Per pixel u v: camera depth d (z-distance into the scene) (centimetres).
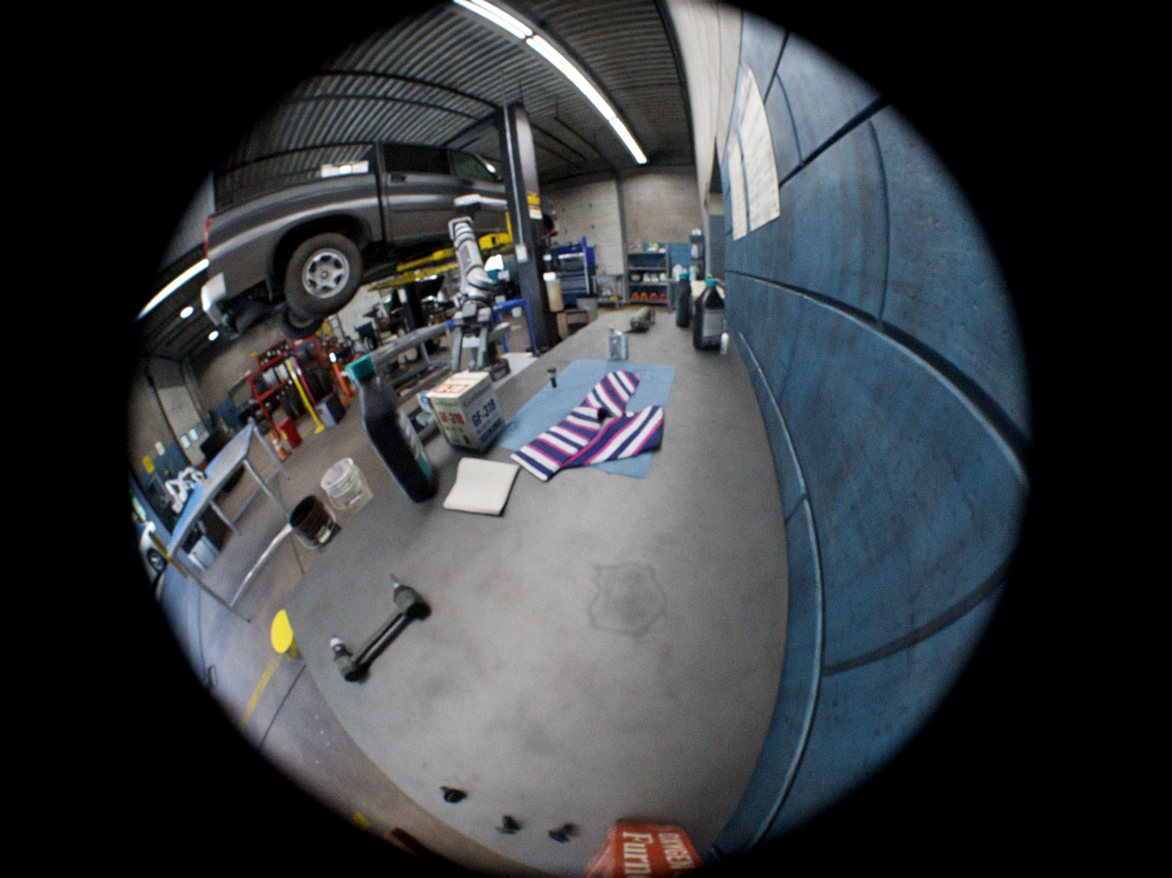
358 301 817.3
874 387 11.6
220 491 159.0
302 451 229.3
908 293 5.6
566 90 146.6
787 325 32.1
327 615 17.7
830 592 12.0
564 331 452.3
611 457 39.1
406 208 156.0
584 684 15.6
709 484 32.9
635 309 583.3
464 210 62.3
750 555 23.4
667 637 18.4
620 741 10.6
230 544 83.6
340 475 136.7
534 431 47.7
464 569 26.2
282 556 98.1
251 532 107.5
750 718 9.4
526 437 46.4
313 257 100.4
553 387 61.1
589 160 436.3
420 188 156.7
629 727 11.7
